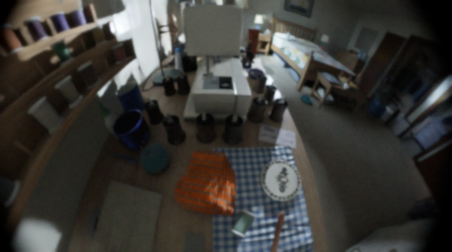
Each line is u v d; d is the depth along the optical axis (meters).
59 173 0.144
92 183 0.215
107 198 0.197
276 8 2.196
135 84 0.355
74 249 0.099
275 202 0.221
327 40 2.344
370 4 0.943
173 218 0.200
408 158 0.875
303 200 0.216
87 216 0.159
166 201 0.221
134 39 0.401
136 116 0.301
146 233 0.168
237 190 0.242
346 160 1.039
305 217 0.190
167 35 0.722
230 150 0.302
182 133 0.310
